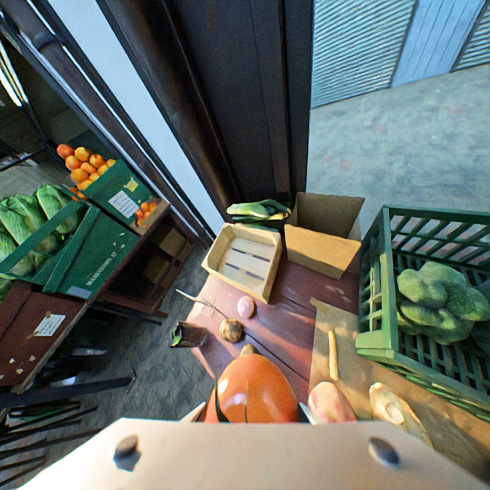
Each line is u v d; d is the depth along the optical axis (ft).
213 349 1.426
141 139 2.623
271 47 0.917
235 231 2.039
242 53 1.081
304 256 1.361
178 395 3.630
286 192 1.795
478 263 0.964
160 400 3.720
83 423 4.130
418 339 0.914
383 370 0.927
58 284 2.742
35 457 4.065
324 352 1.096
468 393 0.487
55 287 2.712
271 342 1.270
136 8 0.932
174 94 1.273
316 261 1.303
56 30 1.672
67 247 2.779
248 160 1.842
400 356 0.606
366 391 0.907
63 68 1.709
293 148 1.401
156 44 1.071
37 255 2.580
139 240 3.975
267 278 1.318
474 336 0.768
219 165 2.043
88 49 1.767
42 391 2.720
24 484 3.729
